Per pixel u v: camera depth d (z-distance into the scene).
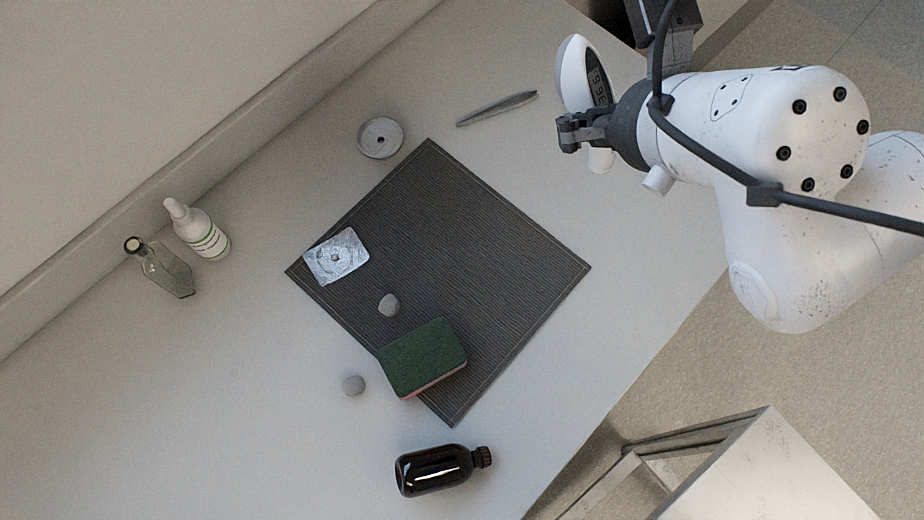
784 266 0.324
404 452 0.707
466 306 0.769
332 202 0.823
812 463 0.818
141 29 0.601
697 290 0.786
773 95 0.297
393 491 0.691
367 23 0.846
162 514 0.677
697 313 1.711
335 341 0.753
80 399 0.722
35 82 0.552
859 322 1.709
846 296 0.327
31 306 0.712
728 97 0.325
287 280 0.781
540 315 0.766
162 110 0.691
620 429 1.591
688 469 1.557
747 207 0.326
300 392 0.730
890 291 1.745
